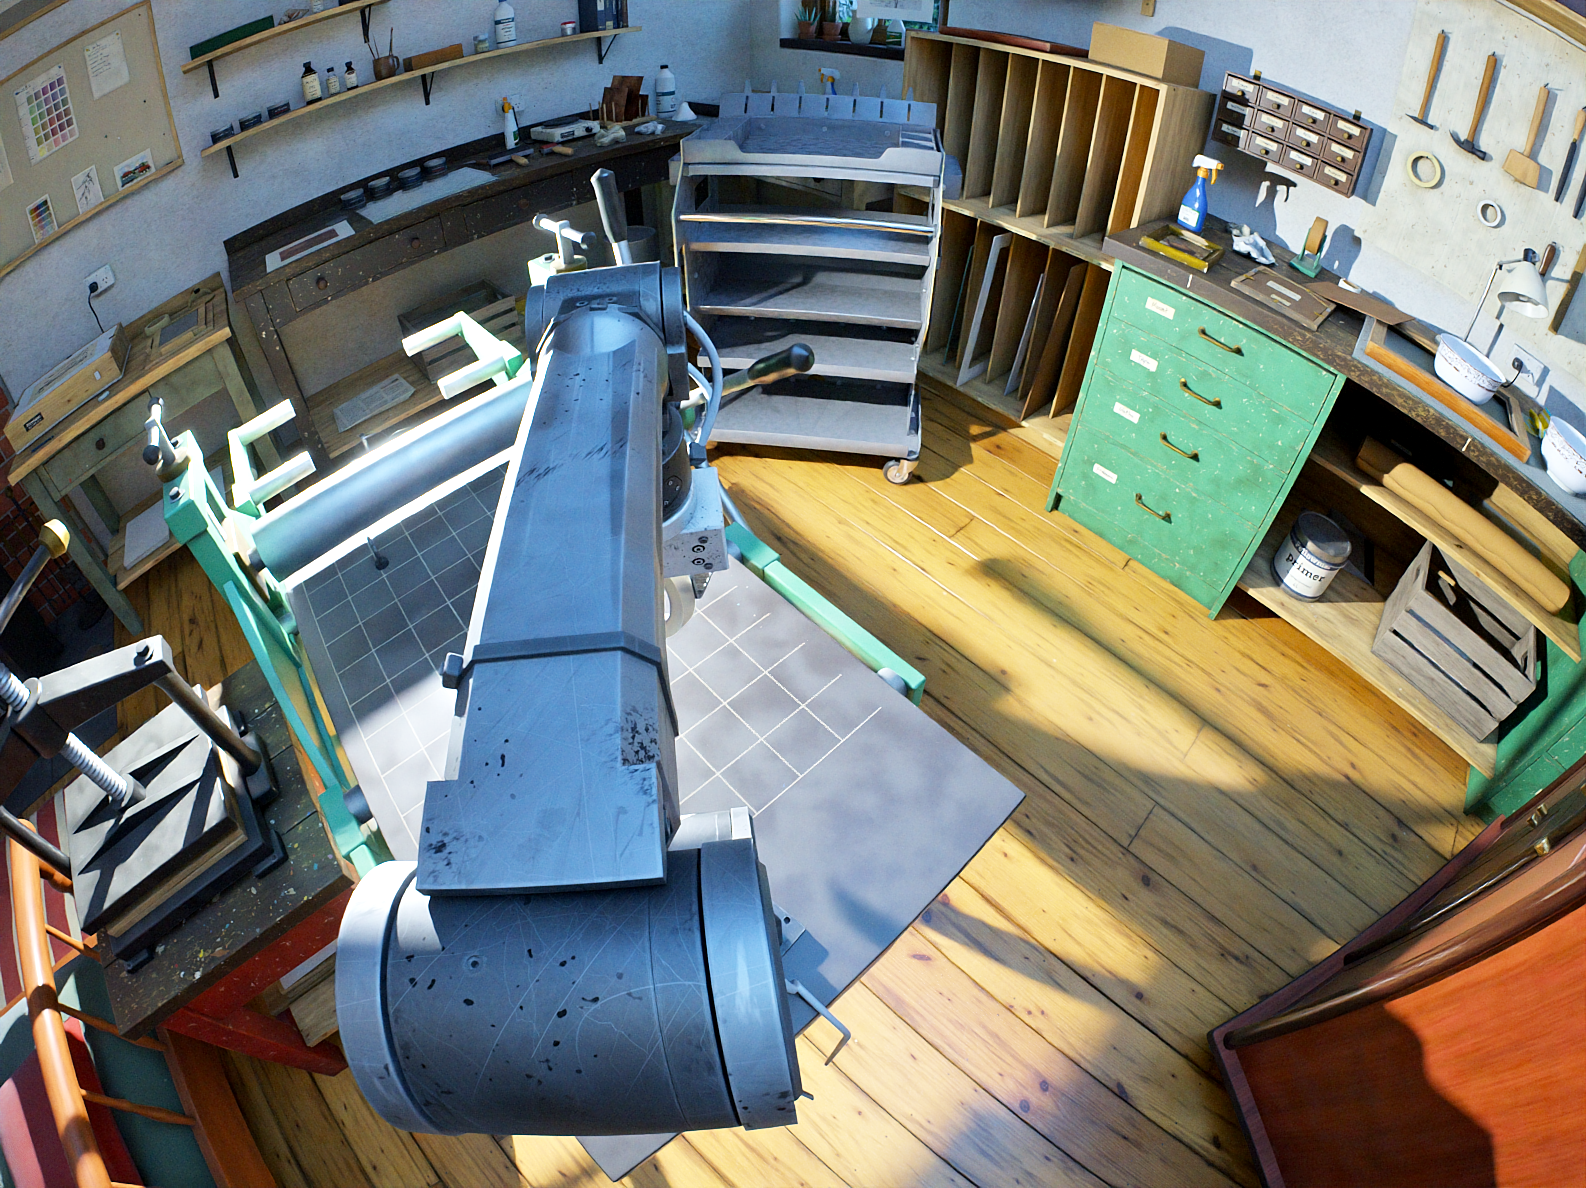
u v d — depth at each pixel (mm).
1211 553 1723
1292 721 1582
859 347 2066
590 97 2418
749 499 2108
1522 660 1278
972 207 2019
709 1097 94
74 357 1265
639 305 272
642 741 134
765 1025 96
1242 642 1769
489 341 1131
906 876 508
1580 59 600
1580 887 338
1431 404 1057
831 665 646
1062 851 1370
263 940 630
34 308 1147
